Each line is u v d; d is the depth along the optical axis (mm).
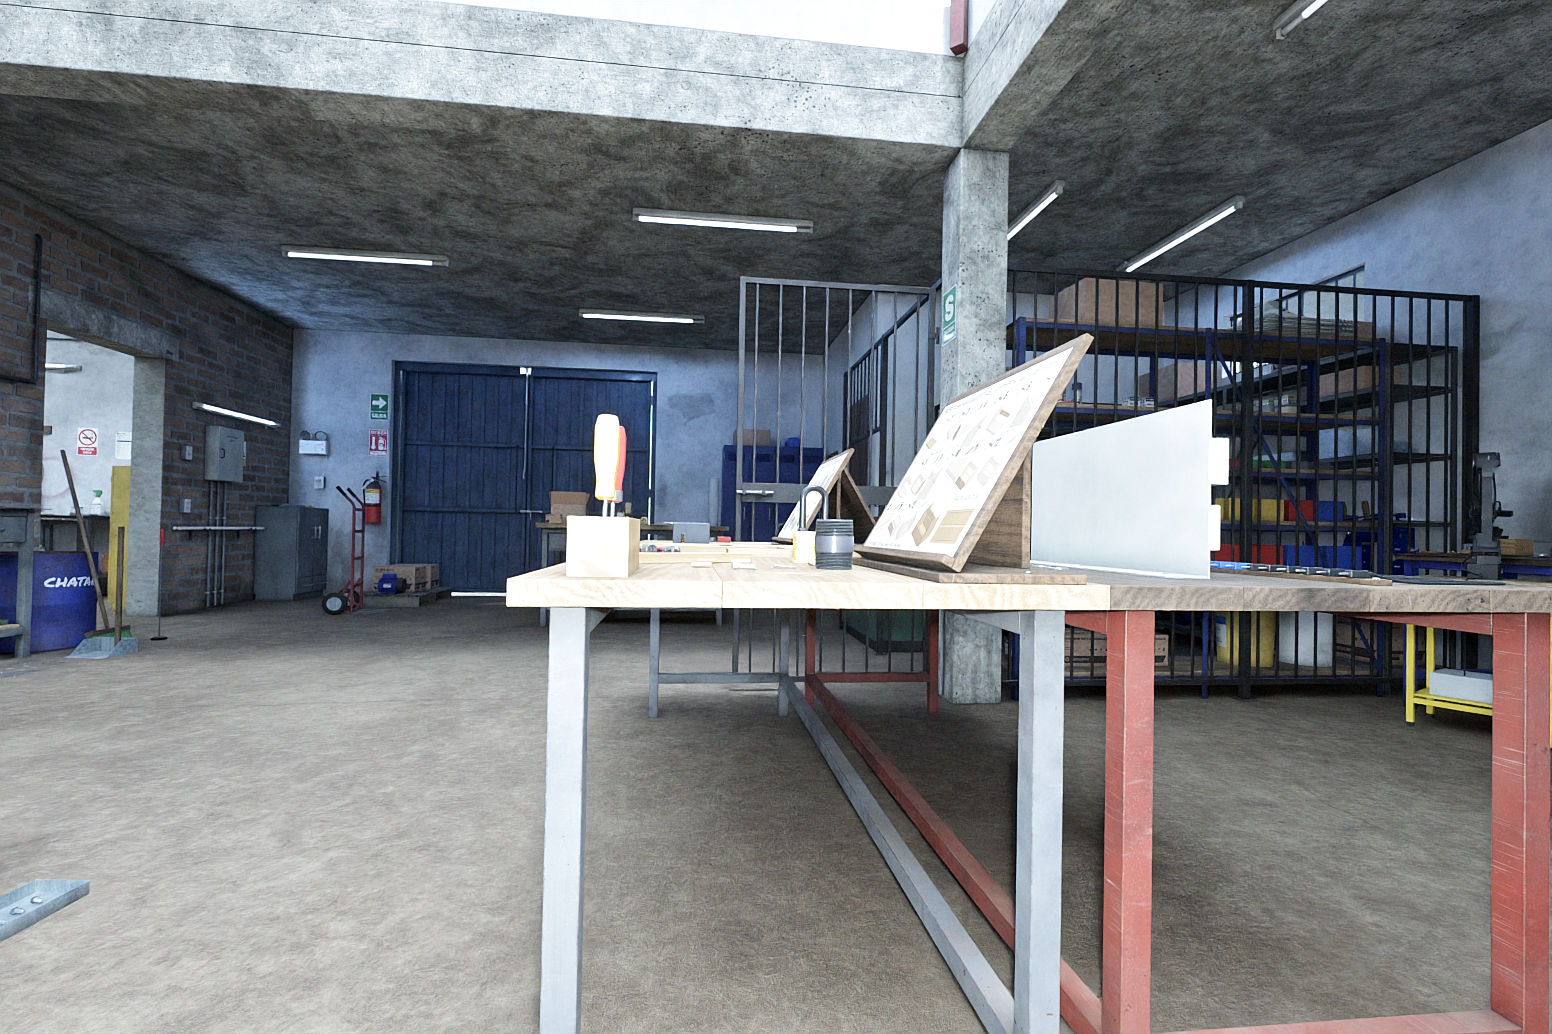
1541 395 3544
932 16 3430
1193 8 2838
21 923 1403
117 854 1728
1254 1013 1230
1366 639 3752
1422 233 4139
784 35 3341
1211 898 1620
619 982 1280
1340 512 3951
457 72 3158
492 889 1597
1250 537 3626
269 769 2337
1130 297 3676
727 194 4494
